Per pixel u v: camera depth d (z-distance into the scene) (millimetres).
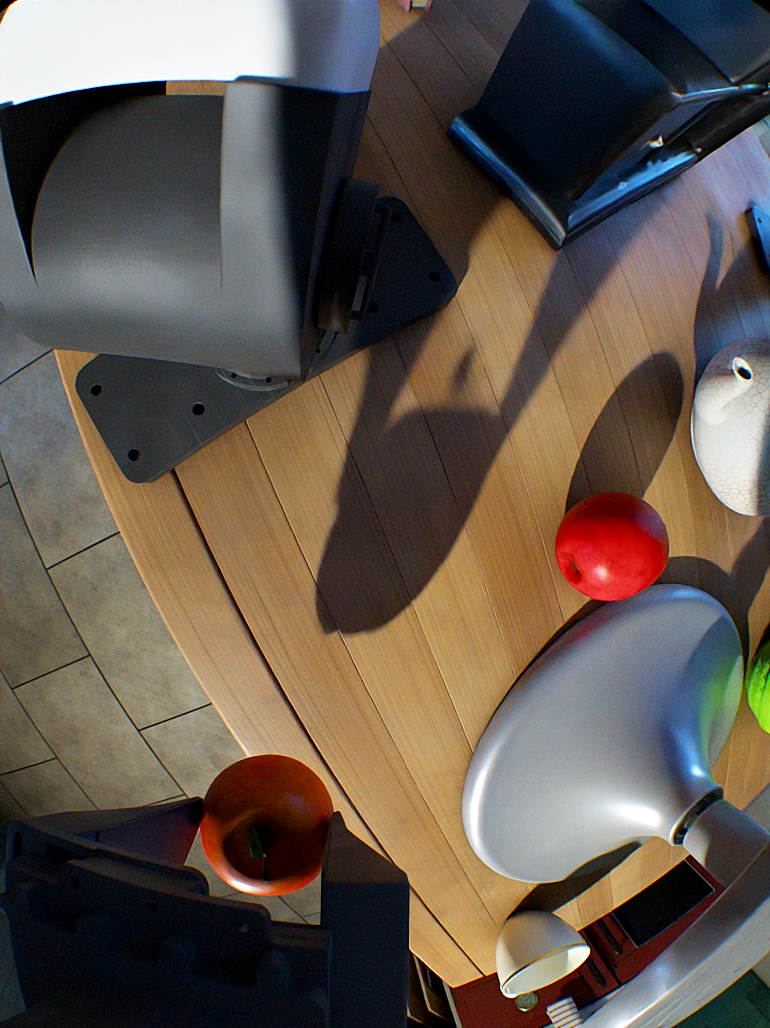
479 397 205
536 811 230
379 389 195
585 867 263
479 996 848
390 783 229
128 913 52
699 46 80
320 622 207
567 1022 618
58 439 931
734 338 235
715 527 252
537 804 229
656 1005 61
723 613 247
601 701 224
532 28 97
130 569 1021
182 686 1092
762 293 238
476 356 202
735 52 66
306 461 194
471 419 206
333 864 83
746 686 287
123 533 182
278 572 199
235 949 51
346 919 68
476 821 230
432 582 215
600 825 218
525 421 212
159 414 168
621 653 227
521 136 162
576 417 217
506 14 164
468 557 216
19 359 868
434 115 176
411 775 232
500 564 221
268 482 192
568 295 206
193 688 1099
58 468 942
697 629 240
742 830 145
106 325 62
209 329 64
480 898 267
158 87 54
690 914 805
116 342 68
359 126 64
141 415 167
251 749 210
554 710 223
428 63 167
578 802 221
